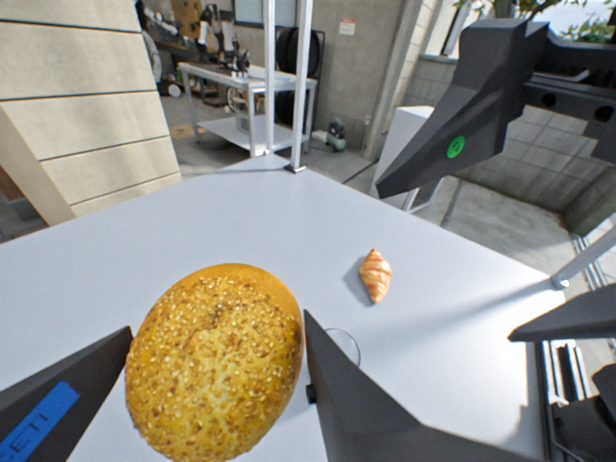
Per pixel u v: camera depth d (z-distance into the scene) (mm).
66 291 376
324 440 69
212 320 84
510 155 2687
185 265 447
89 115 657
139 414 74
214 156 2676
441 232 637
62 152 646
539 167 2588
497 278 523
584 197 2401
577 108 86
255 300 91
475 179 3012
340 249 535
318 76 3299
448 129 98
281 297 99
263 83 2026
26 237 451
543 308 470
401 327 400
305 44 594
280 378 83
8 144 559
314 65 3116
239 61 2237
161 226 522
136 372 78
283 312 94
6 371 285
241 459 252
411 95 2992
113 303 371
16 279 381
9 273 388
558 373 348
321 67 3112
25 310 345
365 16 2634
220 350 78
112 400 277
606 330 54
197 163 2492
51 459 64
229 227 548
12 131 555
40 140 601
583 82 88
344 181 2596
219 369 75
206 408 71
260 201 648
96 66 624
